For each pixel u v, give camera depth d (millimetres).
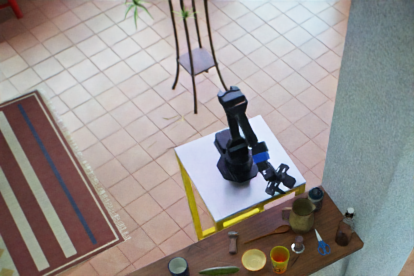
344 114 1942
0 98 3909
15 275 3232
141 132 3809
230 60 4194
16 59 4105
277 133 3855
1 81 3991
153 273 2206
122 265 3297
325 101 4025
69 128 3800
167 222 3458
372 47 1588
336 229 2345
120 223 3439
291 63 4205
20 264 3268
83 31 4285
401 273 3348
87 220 3438
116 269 3282
